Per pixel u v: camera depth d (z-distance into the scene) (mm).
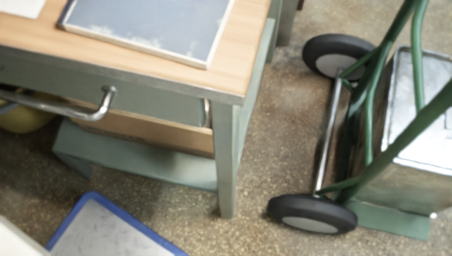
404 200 1141
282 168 1278
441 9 1422
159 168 1048
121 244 1059
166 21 478
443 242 1220
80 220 1074
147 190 1260
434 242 1221
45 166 1278
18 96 545
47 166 1278
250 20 495
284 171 1276
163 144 1030
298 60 1368
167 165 1050
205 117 595
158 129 924
